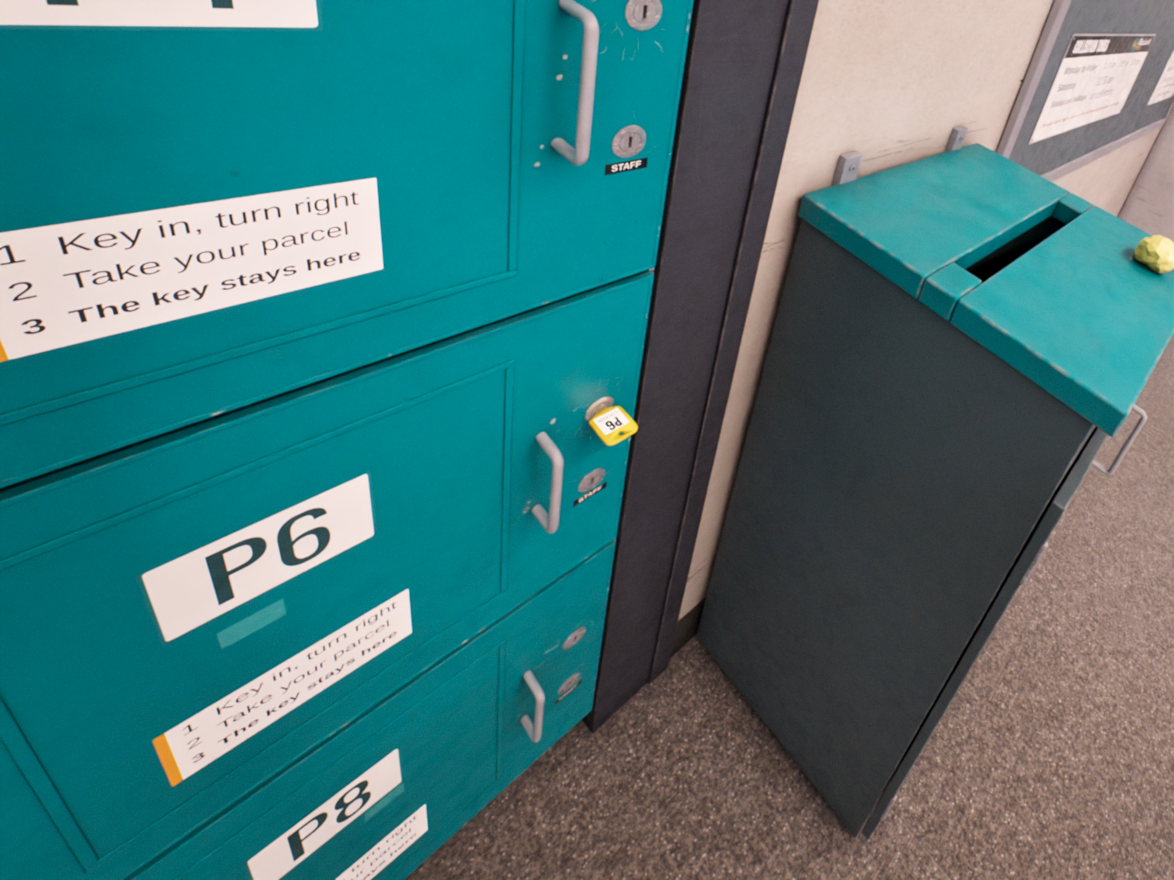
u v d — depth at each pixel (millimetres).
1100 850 959
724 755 926
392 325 379
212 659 387
